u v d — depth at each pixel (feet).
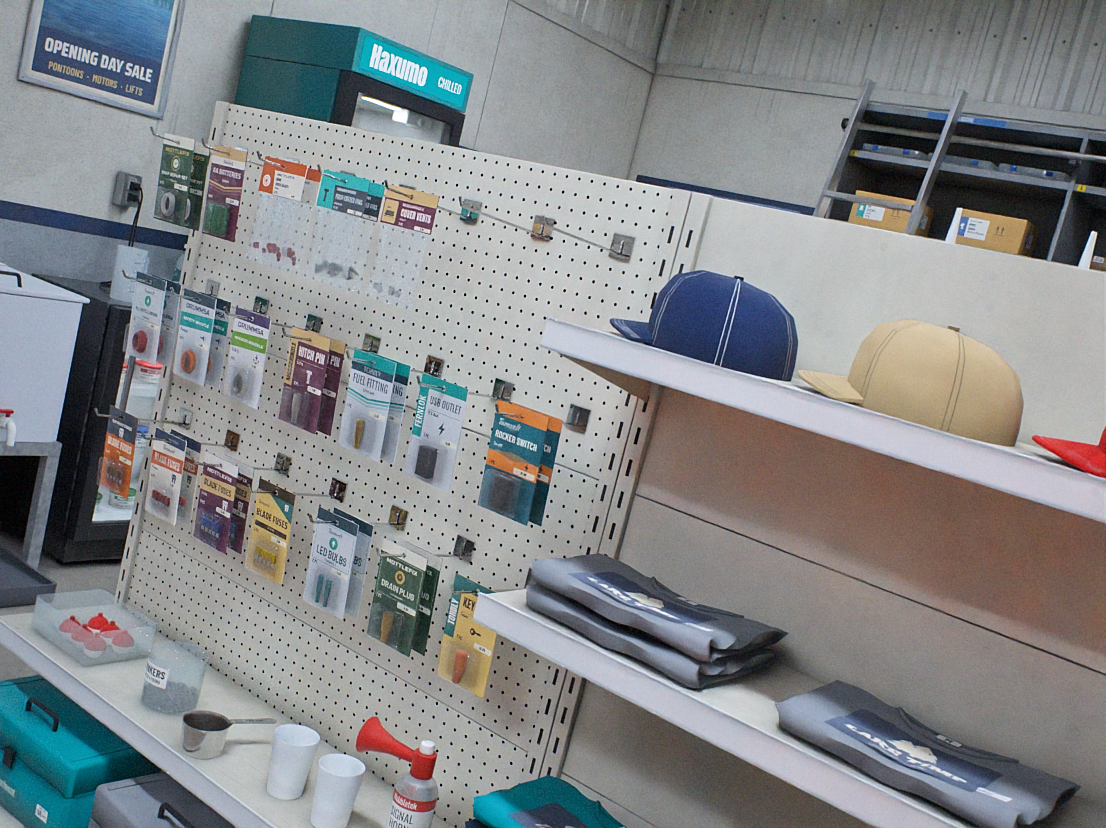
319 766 5.996
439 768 6.469
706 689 4.679
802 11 19.408
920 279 4.977
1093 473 3.858
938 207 17.871
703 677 4.678
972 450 3.922
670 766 5.605
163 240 14.285
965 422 4.154
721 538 5.490
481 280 6.426
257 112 7.613
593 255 5.988
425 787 5.749
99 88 13.119
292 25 13.802
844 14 18.966
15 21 12.224
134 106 13.462
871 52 18.583
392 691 6.702
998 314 4.779
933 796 4.019
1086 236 16.601
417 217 6.080
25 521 12.866
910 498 4.965
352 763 6.161
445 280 6.583
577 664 4.840
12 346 11.159
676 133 20.719
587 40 19.382
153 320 7.434
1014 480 3.838
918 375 4.195
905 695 4.945
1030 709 4.647
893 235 5.054
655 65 20.952
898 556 4.986
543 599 5.050
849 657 5.098
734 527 5.452
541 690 6.076
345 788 5.961
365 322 6.948
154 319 7.427
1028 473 3.813
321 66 13.491
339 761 6.165
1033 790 4.174
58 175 13.039
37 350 11.366
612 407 5.882
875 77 18.585
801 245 5.307
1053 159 16.905
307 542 7.173
